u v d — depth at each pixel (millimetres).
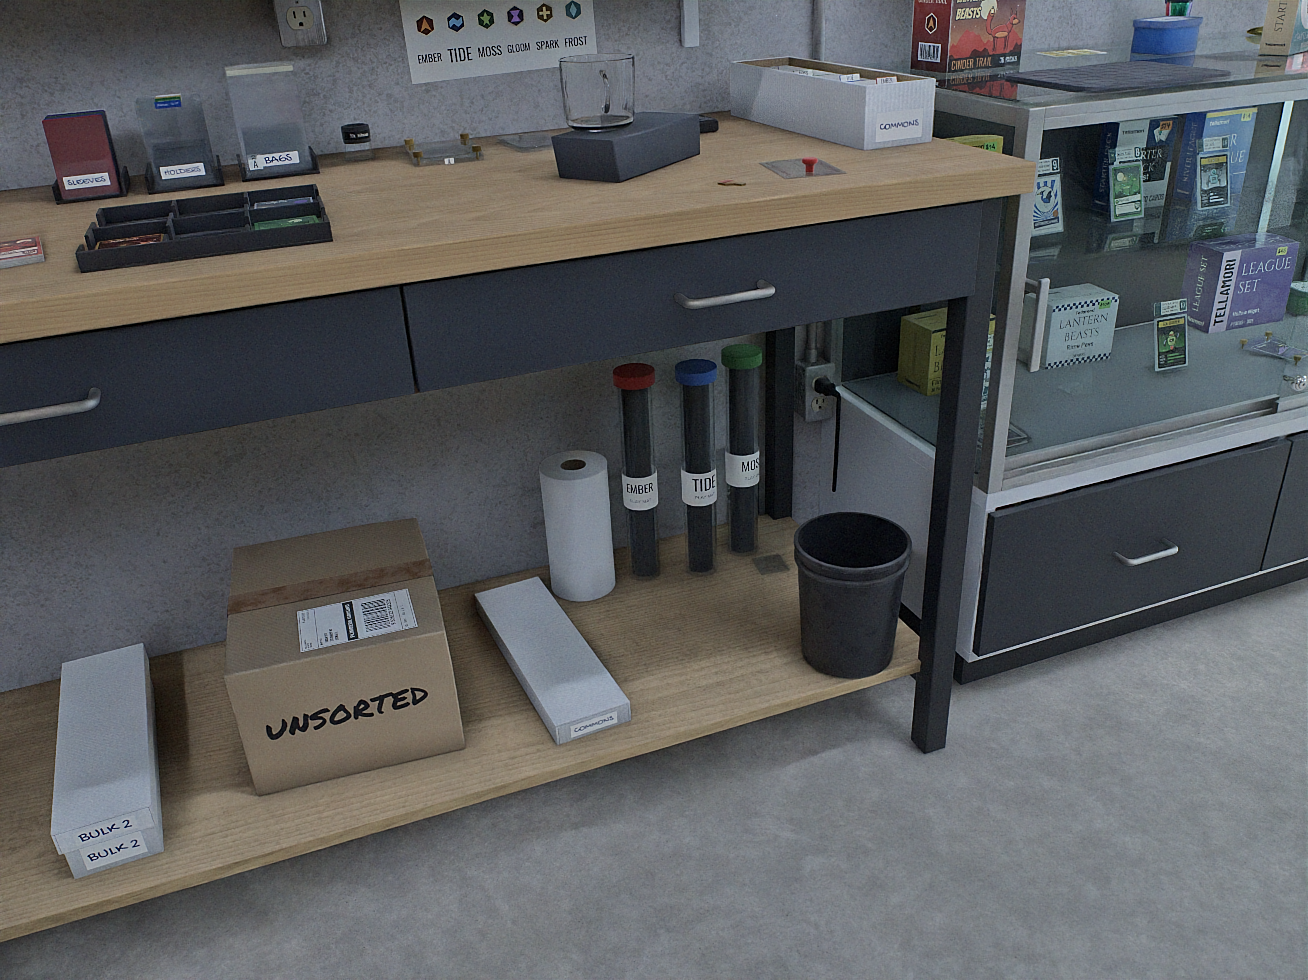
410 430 1752
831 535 1652
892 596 1546
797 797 1611
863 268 1247
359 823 1381
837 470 2023
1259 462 1765
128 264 1014
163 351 1006
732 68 1633
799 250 1206
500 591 1794
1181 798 1572
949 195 1233
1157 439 1707
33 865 1339
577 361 1164
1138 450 1673
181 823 1394
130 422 1021
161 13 1387
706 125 1522
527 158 1420
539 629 1691
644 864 1508
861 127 1359
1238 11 2000
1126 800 1574
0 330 937
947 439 1444
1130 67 1567
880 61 1781
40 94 1376
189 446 1633
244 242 1039
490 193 1234
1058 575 1700
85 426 1008
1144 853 1483
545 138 1554
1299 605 1989
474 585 1880
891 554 1623
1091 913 1398
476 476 1830
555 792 1643
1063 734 1707
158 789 1439
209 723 1574
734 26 1668
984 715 1757
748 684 1600
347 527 1783
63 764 1384
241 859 1335
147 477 1629
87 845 1299
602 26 1596
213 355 1024
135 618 1715
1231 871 1448
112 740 1422
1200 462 1722
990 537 1615
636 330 1174
